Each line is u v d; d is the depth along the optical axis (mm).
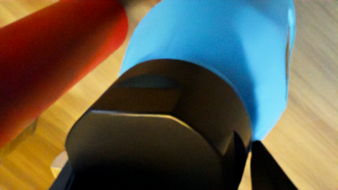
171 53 130
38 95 198
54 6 247
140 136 103
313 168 305
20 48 194
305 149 300
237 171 116
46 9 241
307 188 315
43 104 207
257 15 153
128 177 110
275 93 146
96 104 107
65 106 359
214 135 100
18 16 333
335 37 256
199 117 101
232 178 111
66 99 355
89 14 256
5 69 180
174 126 98
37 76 197
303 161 305
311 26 259
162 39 138
